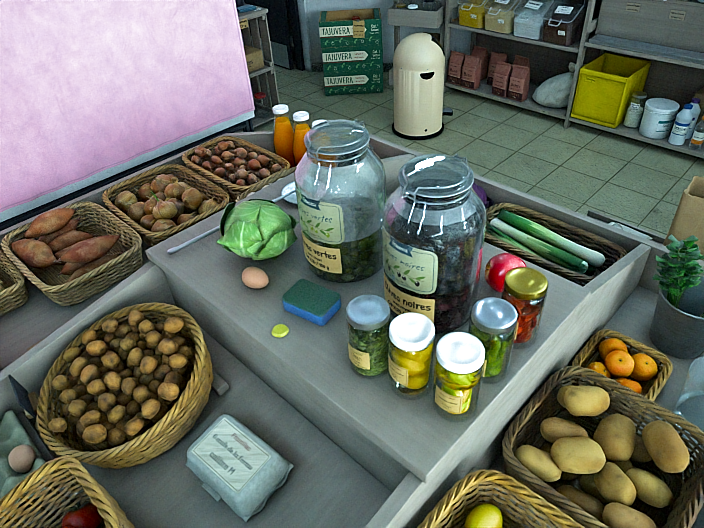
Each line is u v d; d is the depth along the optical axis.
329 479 0.932
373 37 4.090
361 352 0.848
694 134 3.185
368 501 0.896
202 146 1.854
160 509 0.939
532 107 3.807
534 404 1.019
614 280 1.174
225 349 1.168
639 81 3.471
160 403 0.990
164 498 0.952
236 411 1.055
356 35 4.076
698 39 3.026
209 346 1.181
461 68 4.087
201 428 1.040
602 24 3.341
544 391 1.041
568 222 1.473
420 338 0.783
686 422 0.971
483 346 0.765
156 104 1.867
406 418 0.827
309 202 0.969
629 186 3.106
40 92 1.593
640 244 1.341
